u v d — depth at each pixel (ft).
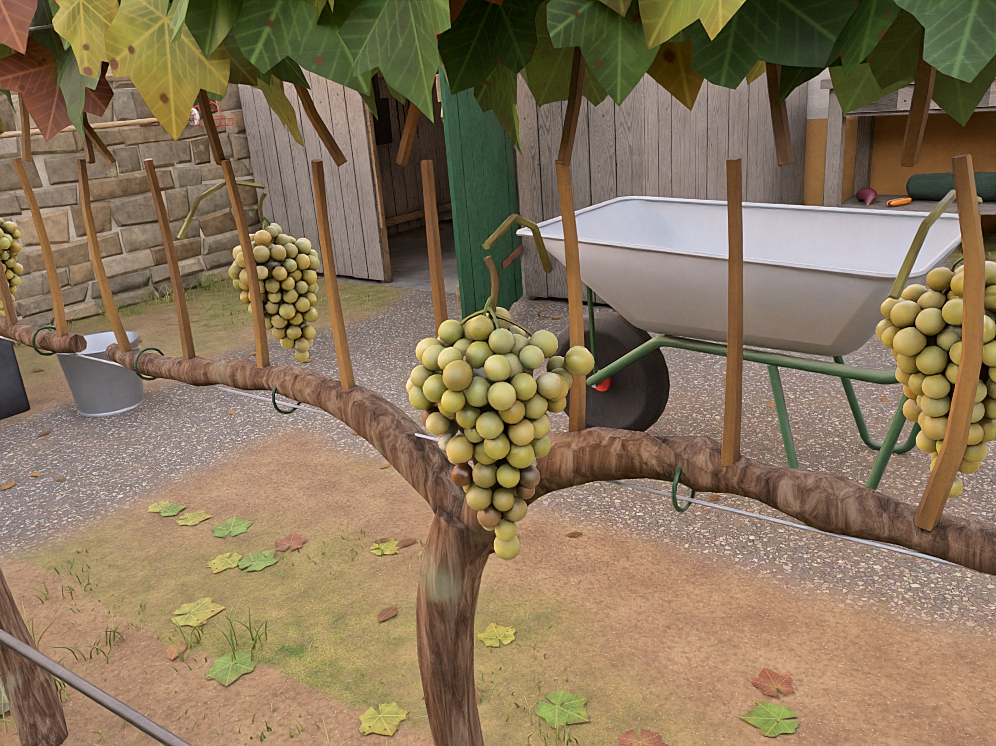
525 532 6.977
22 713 5.020
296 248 2.945
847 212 7.597
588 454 2.009
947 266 13.723
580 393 2.040
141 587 6.661
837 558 6.310
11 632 4.932
